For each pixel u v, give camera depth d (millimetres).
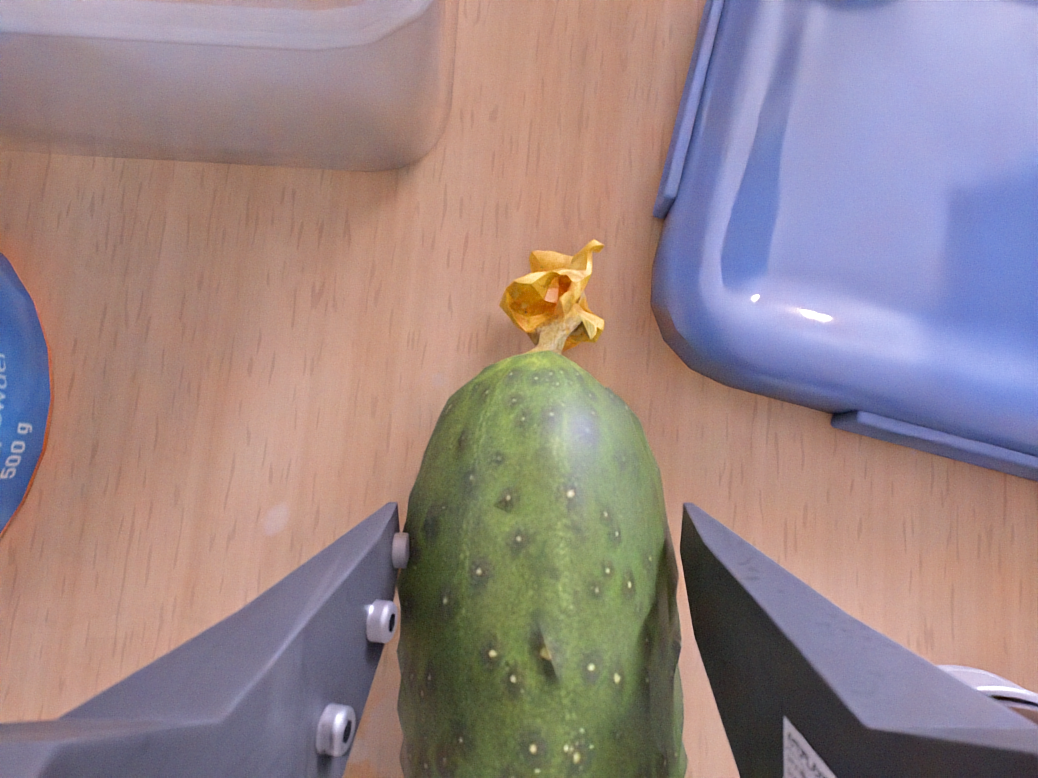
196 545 148
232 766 71
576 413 113
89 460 150
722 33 150
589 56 163
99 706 71
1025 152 150
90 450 150
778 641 84
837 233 147
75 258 155
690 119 149
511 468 108
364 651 105
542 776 97
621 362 154
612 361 154
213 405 152
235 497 149
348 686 100
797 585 94
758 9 150
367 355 153
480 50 163
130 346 153
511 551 103
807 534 150
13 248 155
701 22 162
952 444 141
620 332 155
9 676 144
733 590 97
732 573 97
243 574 147
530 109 161
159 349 153
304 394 152
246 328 154
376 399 152
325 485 150
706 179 145
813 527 150
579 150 160
